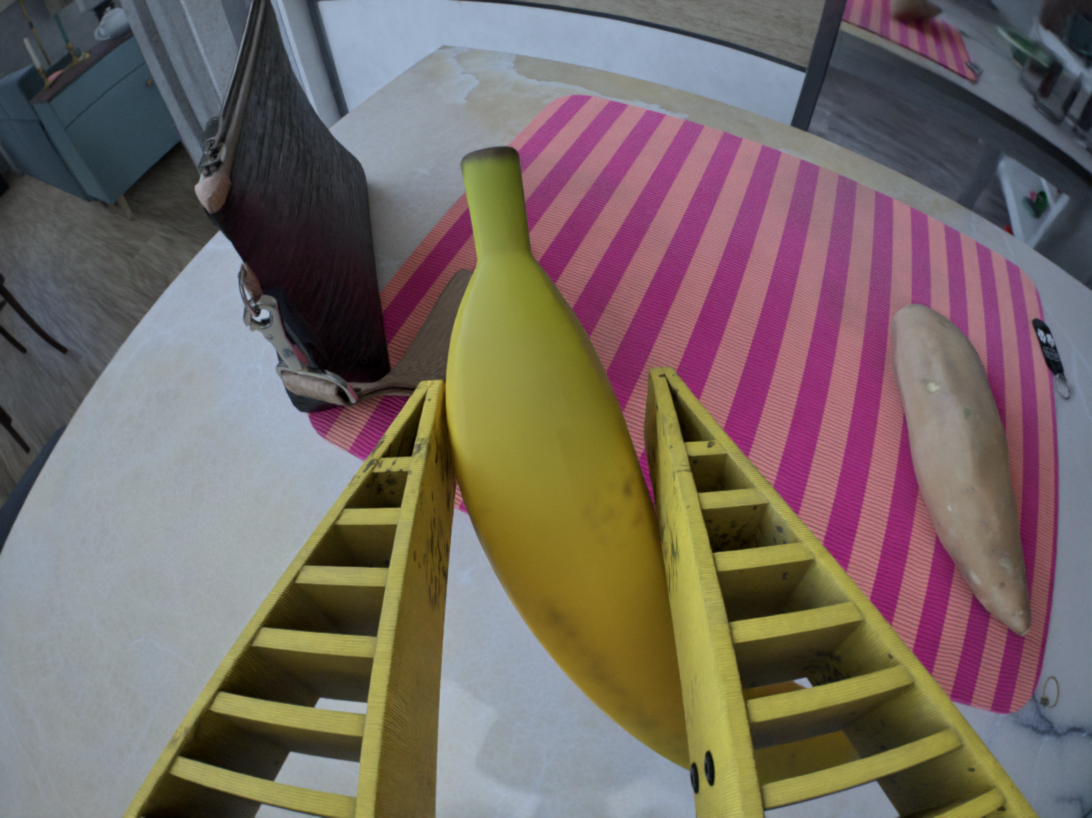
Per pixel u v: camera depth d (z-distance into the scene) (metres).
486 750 0.195
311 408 0.259
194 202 1.746
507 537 0.083
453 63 0.452
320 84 0.850
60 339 1.450
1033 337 0.289
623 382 0.273
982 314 0.297
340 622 0.071
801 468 0.249
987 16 0.304
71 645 0.200
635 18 0.560
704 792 0.054
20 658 0.189
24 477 0.684
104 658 0.200
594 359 0.086
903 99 0.444
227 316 0.305
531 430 0.080
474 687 0.208
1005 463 0.195
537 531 0.082
